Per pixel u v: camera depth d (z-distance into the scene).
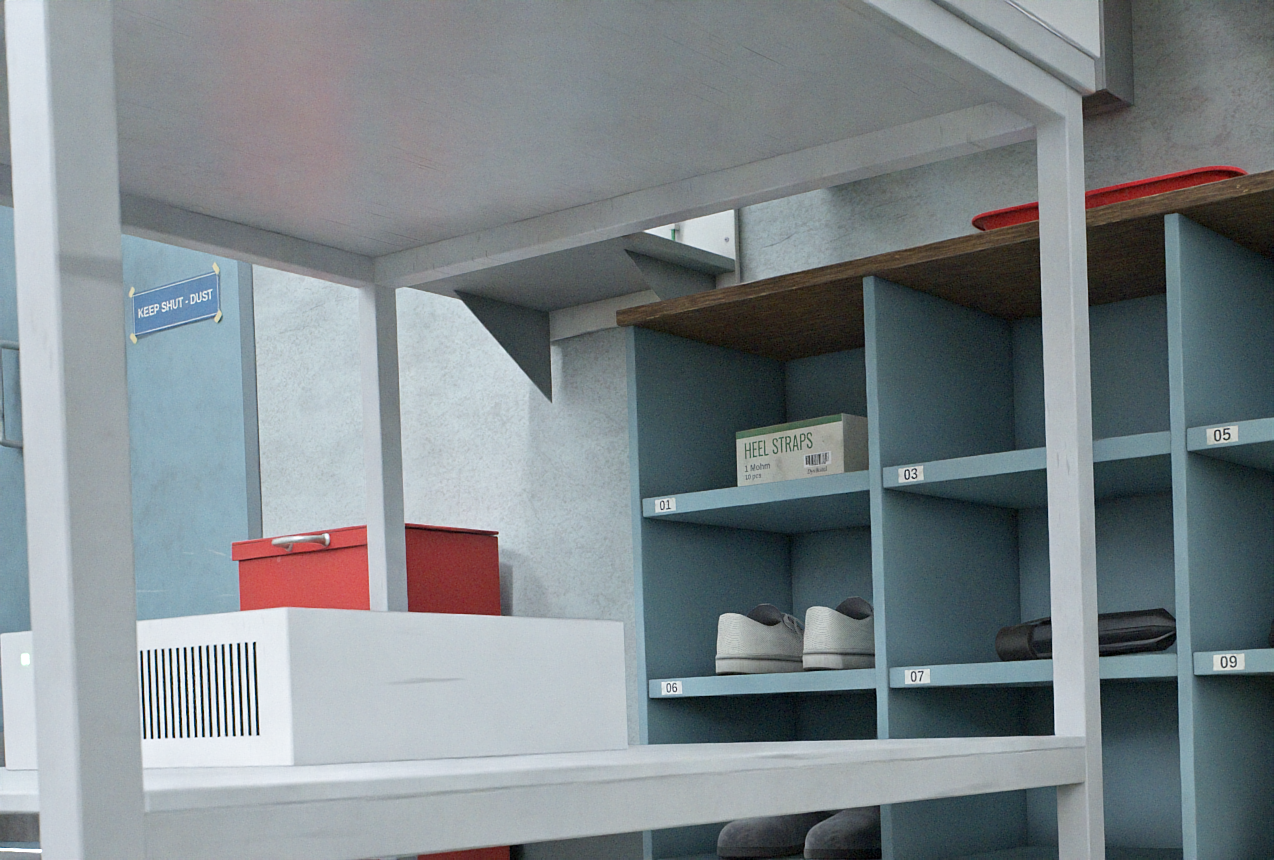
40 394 0.824
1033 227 1.827
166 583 3.541
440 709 1.469
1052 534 1.700
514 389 2.742
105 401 0.833
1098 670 1.713
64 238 0.817
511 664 1.538
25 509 3.829
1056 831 2.196
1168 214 1.751
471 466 2.803
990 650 2.152
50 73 0.813
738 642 2.129
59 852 0.828
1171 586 2.095
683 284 2.426
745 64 1.604
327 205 1.992
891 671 1.966
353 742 1.392
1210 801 1.787
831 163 1.827
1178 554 1.757
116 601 0.836
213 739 1.395
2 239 3.844
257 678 1.362
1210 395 1.803
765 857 2.159
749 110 1.725
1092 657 1.703
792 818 2.189
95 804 0.826
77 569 0.820
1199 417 1.780
